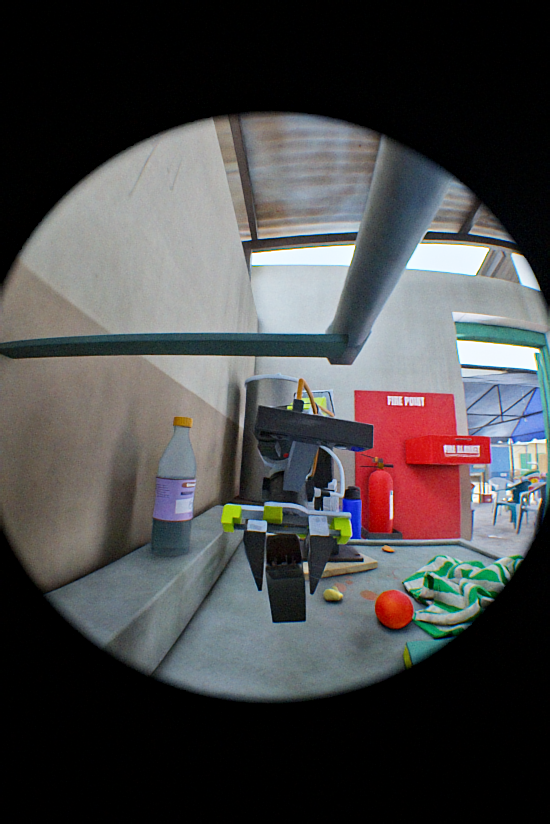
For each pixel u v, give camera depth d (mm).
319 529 302
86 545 293
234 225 978
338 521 321
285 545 256
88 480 303
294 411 262
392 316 1680
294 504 315
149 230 404
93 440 313
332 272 1786
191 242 583
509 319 1629
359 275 110
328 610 385
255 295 1791
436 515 1389
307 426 258
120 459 370
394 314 1682
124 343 163
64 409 265
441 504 1399
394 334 1652
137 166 336
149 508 452
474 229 1681
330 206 1585
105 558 328
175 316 532
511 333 1713
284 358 1674
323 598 425
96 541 312
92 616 187
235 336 154
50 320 238
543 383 1741
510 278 2293
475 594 289
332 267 1796
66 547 260
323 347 156
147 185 376
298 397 280
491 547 2825
